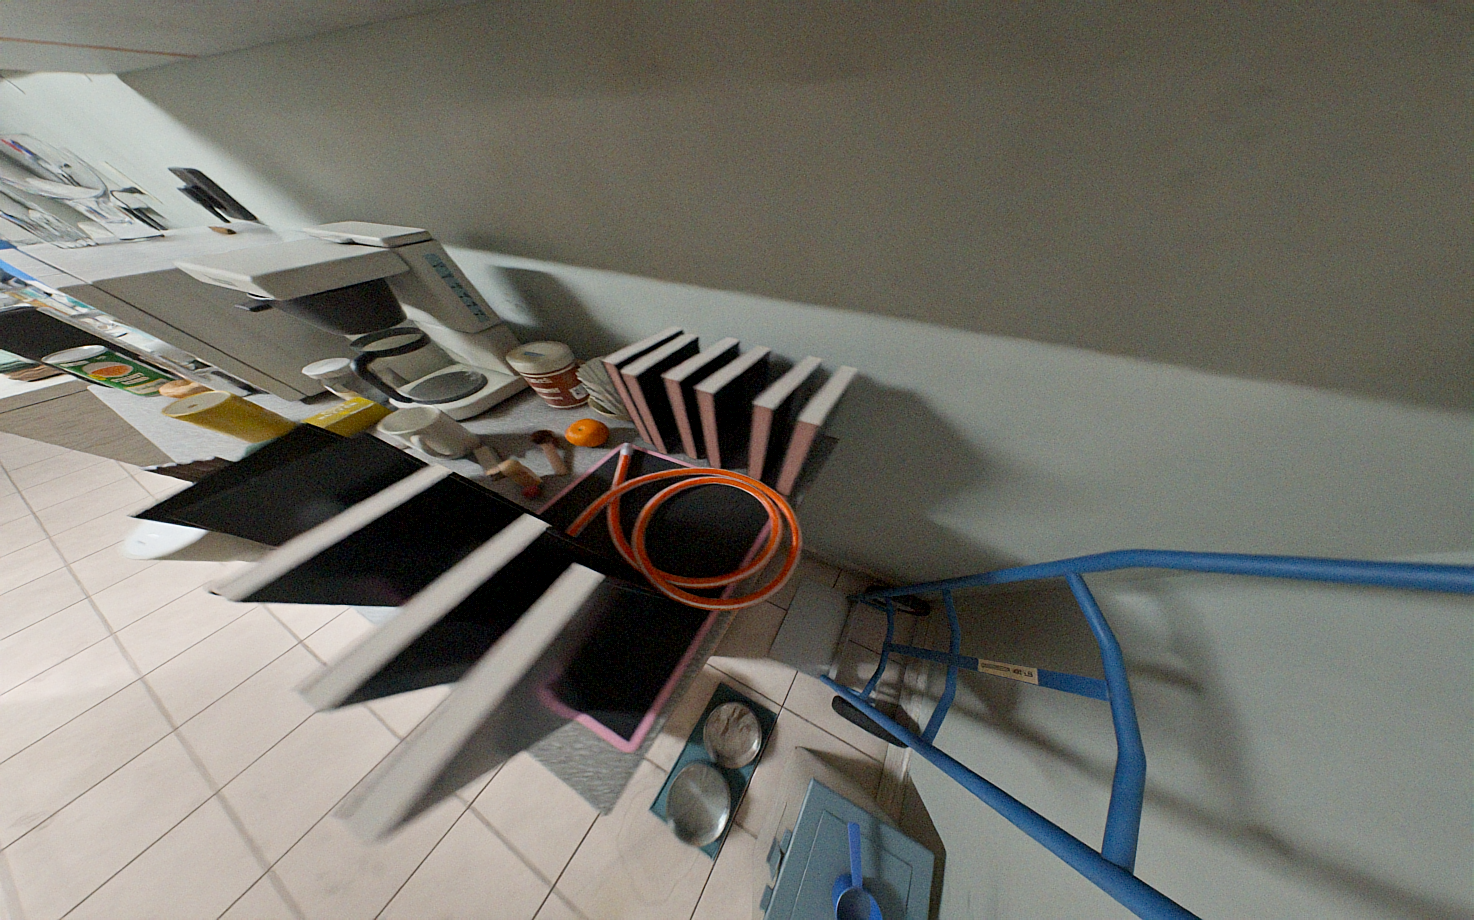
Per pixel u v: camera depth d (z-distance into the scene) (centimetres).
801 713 91.4
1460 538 28.9
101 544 130.0
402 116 38.5
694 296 42.8
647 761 84.5
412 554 25.6
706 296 41.9
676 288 42.9
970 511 57.4
